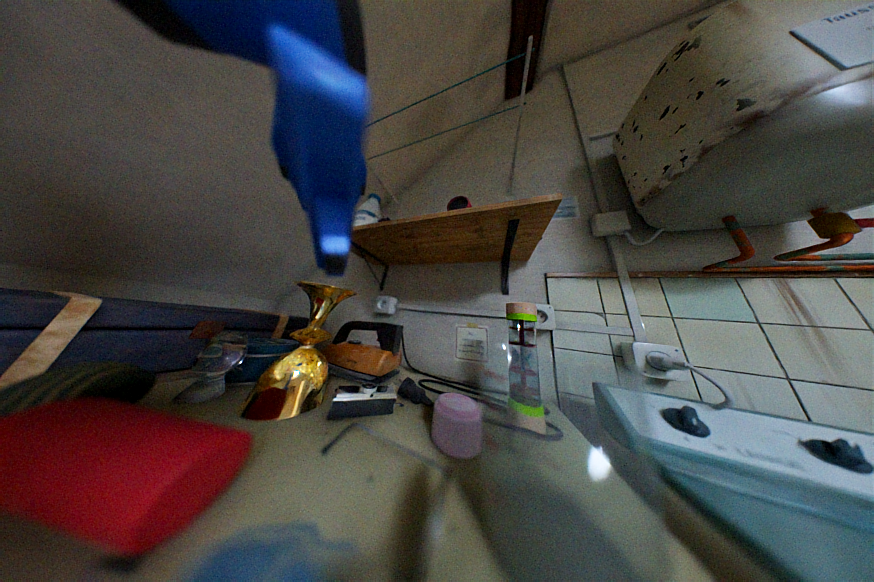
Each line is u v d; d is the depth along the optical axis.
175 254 0.534
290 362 0.237
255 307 0.794
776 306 0.302
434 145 0.781
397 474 0.148
